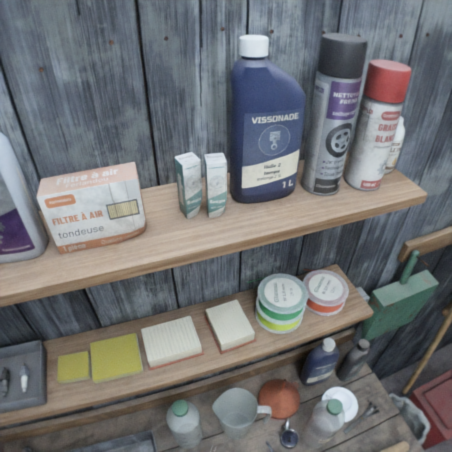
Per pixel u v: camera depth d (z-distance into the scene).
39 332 0.674
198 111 0.500
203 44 0.441
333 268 0.866
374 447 0.905
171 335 0.681
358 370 1.063
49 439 0.917
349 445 0.915
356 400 1.010
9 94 0.397
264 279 0.742
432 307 1.408
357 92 0.433
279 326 0.707
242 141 0.448
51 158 0.467
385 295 0.973
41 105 0.418
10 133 0.422
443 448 1.550
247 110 0.420
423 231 0.953
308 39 0.484
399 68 0.423
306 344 1.143
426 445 1.526
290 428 0.967
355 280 0.980
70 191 0.380
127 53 0.417
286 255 0.787
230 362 0.667
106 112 0.456
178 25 0.414
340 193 0.538
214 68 0.467
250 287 0.817
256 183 0.491
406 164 0.739
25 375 0.609
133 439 0.913
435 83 0.619
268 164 0.475
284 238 0.479
